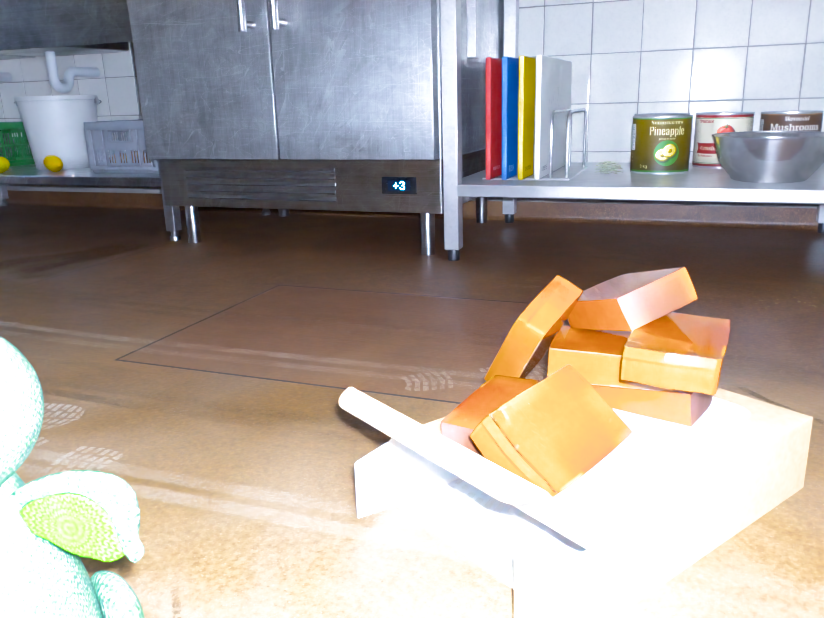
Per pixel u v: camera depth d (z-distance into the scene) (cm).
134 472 84.6
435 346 124.7
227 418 98.5
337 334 132.7
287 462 85.9
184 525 73.6
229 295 162.1
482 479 52.6
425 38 173.6
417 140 181.3
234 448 89.8
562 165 211.0
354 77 182.8
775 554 66.2
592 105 230.4
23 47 228.7
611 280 82.5
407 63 176.9
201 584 64.5
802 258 181.1
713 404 84.0
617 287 76.2
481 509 74.8
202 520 74.4
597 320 75.5
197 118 202.7
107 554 45.5
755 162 164.5
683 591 61.7
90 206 315.2
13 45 229.9
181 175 216.0
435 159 186.3
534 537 69.8
